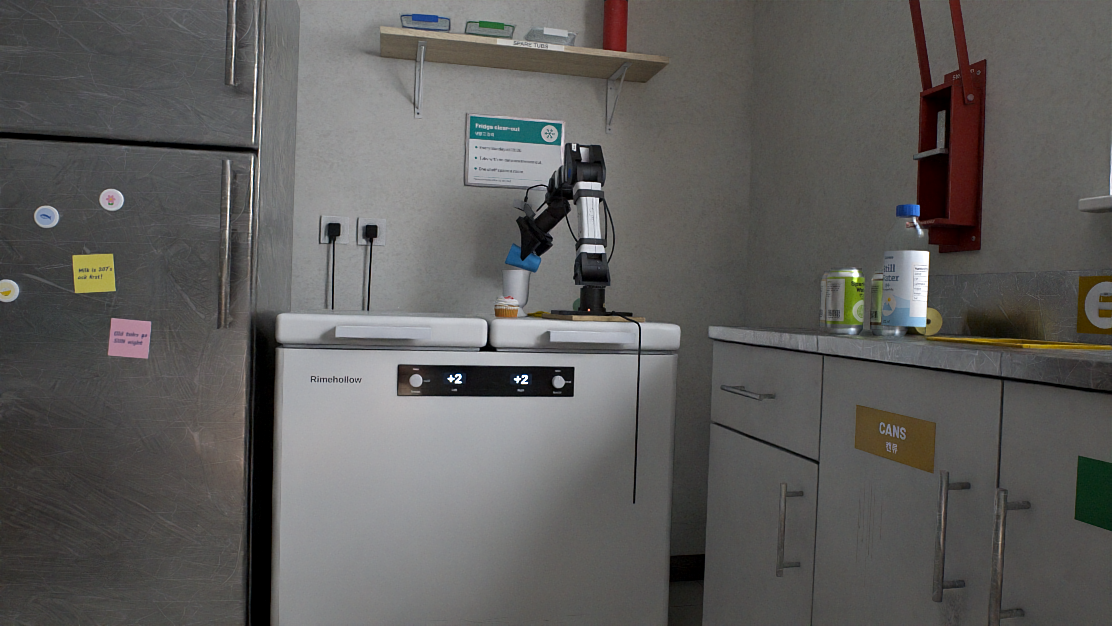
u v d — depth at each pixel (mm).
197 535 1548
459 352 1671
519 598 1714
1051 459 830
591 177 1932
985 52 1547
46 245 1473
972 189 1550
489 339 1702
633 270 2495
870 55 1932
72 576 1497
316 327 1598
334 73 2273
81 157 1483
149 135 1510
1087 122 1310
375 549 1641
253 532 1648
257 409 1666
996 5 1519
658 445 1778
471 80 2363
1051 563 824
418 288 2343
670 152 2513
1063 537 810
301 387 1599
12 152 1455
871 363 1153
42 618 1486
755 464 1507
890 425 1104
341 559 1626
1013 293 1445
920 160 1624
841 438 1224
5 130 1454
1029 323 1406
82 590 1502
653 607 1786
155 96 1510
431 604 1671
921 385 1042
